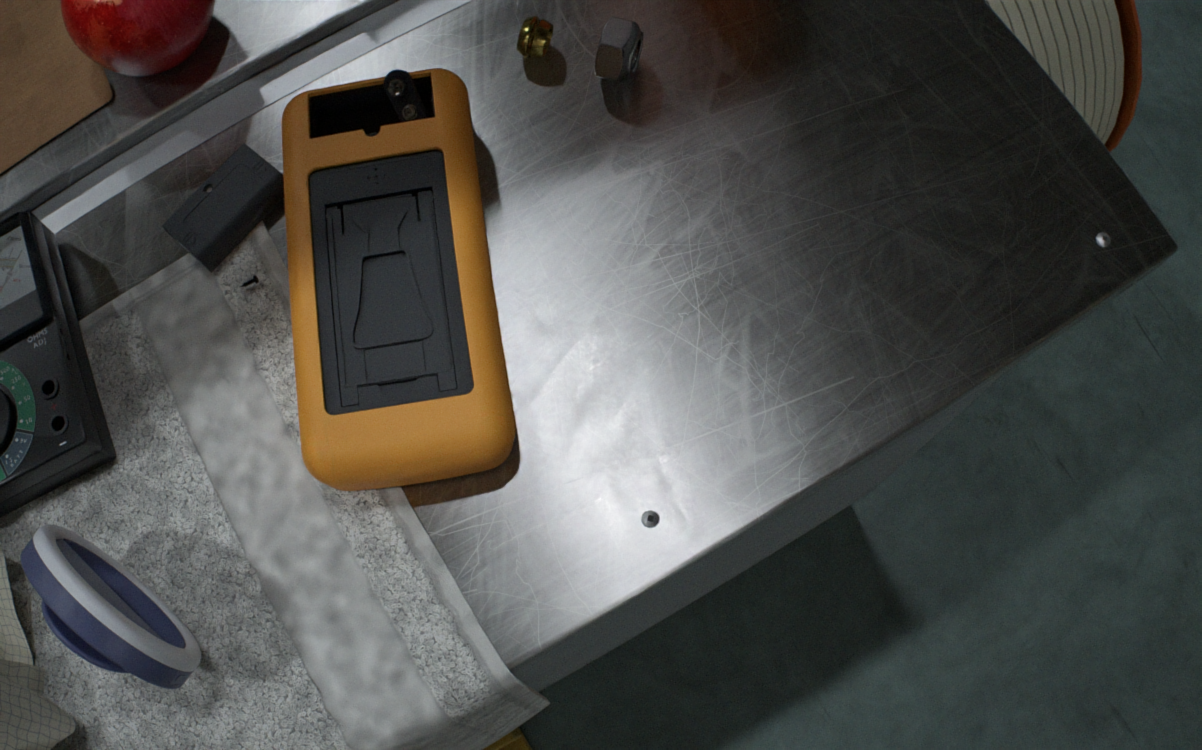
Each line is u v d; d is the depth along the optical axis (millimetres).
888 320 472
